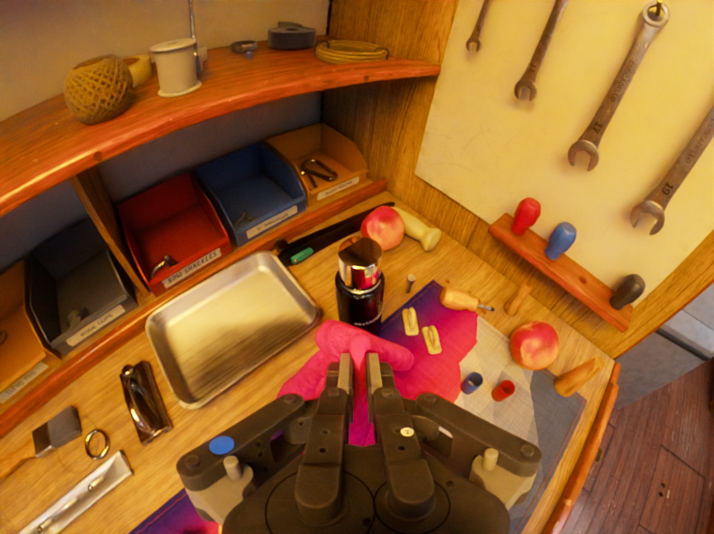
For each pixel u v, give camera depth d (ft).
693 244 0.995
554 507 0.972
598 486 3.491
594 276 1.375
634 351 3.458
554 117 1.132
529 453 0.301
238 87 0.733
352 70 0.998
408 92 1.538
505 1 0.964
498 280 1.746
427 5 1.182
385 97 1.650
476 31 1.053
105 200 0.952
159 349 0.923
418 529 0.207
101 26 0.620
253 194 1.710
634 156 1.005
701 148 0.768
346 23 1.503
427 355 1.329
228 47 1.170
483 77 1.220
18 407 0.477
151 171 1.257
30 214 0.717
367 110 1.790
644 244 1.144
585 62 0.933
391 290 1.522
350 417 0.433
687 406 4.736
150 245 1.262
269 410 0.332
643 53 0.745
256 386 1.039
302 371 0.764
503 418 1.204
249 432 0.285
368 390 0.431
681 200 0.957
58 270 0.913
